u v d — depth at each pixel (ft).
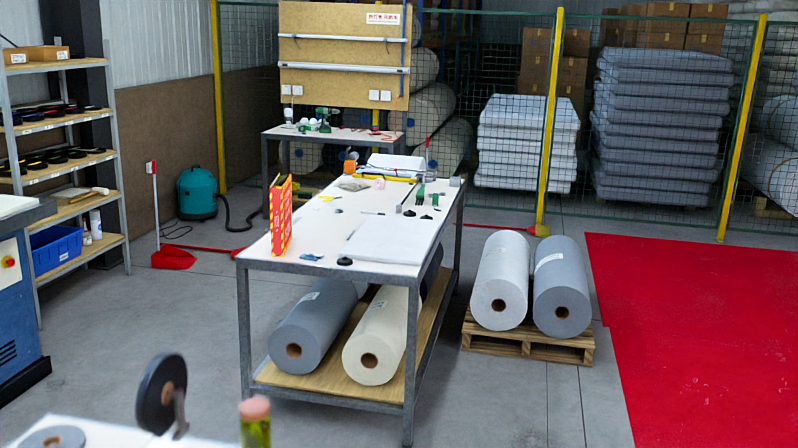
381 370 9.725
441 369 11.665
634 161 21.021
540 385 11.272
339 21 19.280
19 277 10.187
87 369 11.242
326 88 19.950
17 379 10.318
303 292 14.657
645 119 20.523
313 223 10.745
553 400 10.840
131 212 17.301
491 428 10.036
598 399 10.917
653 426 10.230
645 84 20.331
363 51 19.393
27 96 13.972
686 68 19.923
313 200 12.062
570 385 11.306
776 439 10.020
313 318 10.134
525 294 12.007
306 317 10.086
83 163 13.305
